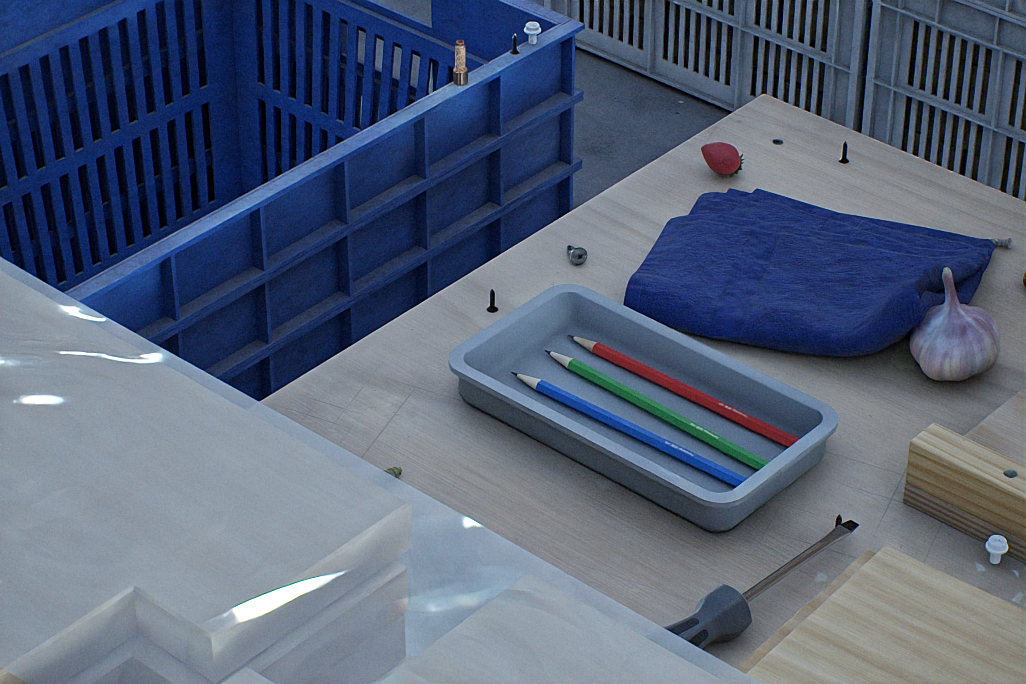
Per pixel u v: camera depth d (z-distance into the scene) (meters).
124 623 0.625
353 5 2.160
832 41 3.310
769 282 1.684
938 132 3.259
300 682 0.637
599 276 1.719
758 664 1.274
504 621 0.612
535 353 1.641
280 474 0.658
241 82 2.283
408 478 1.544
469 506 1.523
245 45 2.264
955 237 1.743
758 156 1.844
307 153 2.269
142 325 1.778
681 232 1.738
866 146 1.855
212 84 2.269
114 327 1.757
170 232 2.281
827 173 1.825
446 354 1.647
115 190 2.219
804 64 3.359
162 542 0.636
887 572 1.330
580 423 1.582
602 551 1.489
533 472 1.549
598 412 1.579
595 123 3.465
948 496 1.498
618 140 3.429
